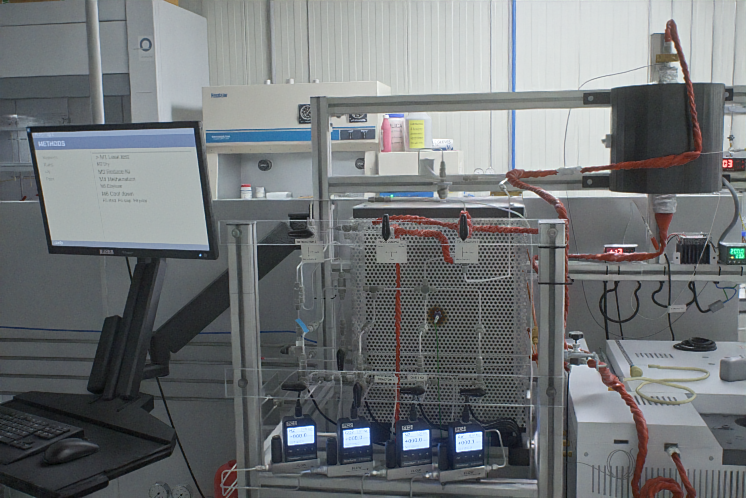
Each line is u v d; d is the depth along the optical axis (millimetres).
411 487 1527
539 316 1482
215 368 2574
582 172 1910
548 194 1644
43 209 2293
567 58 5262
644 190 1866
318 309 2275
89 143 2178
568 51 5256
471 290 1668
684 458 1477
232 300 1570
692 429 1465
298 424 1581
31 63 4933
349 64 5490
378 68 5463
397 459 1563
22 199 5761
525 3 5261
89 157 2190
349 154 5500
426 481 1564
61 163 2229
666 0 5124
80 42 4867
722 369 1727
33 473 1717
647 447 1485
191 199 2110
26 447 1816
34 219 2609
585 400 1618
